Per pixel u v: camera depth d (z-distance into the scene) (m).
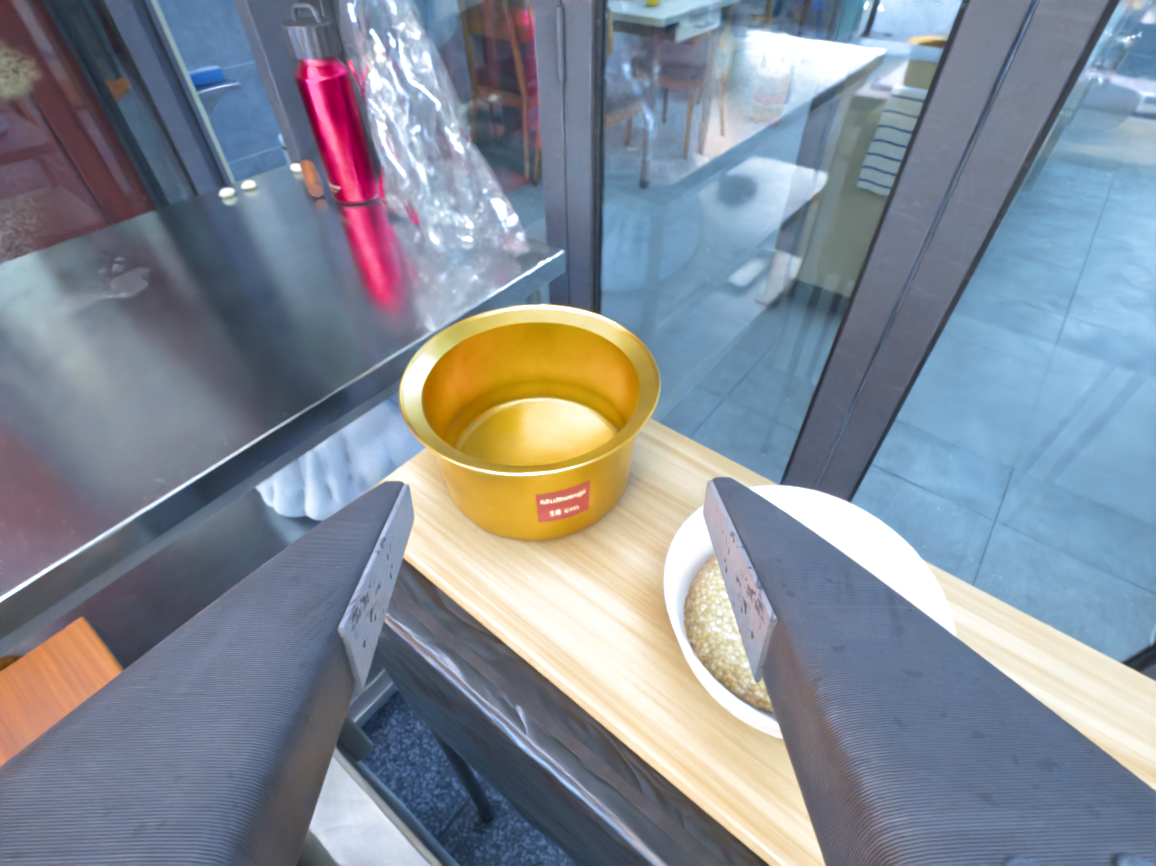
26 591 0.489
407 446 0.943
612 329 0.429
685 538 0.350
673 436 0.480
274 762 0.072
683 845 0.301
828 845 0.076
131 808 0.065
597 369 0.452
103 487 0.559
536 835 1.047
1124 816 0.065
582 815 0.331
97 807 0.065
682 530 0.346
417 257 0.866
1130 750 0.313
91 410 0.635
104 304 0.782
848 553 0.369
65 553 0.507
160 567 0.911
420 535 0.413
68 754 0.070
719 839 0.302
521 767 0.370
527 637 0.359
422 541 0.409
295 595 0.096
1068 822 0.064
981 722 0.076
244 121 2.414
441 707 0.438
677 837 0.304
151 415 0.629
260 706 0.077
